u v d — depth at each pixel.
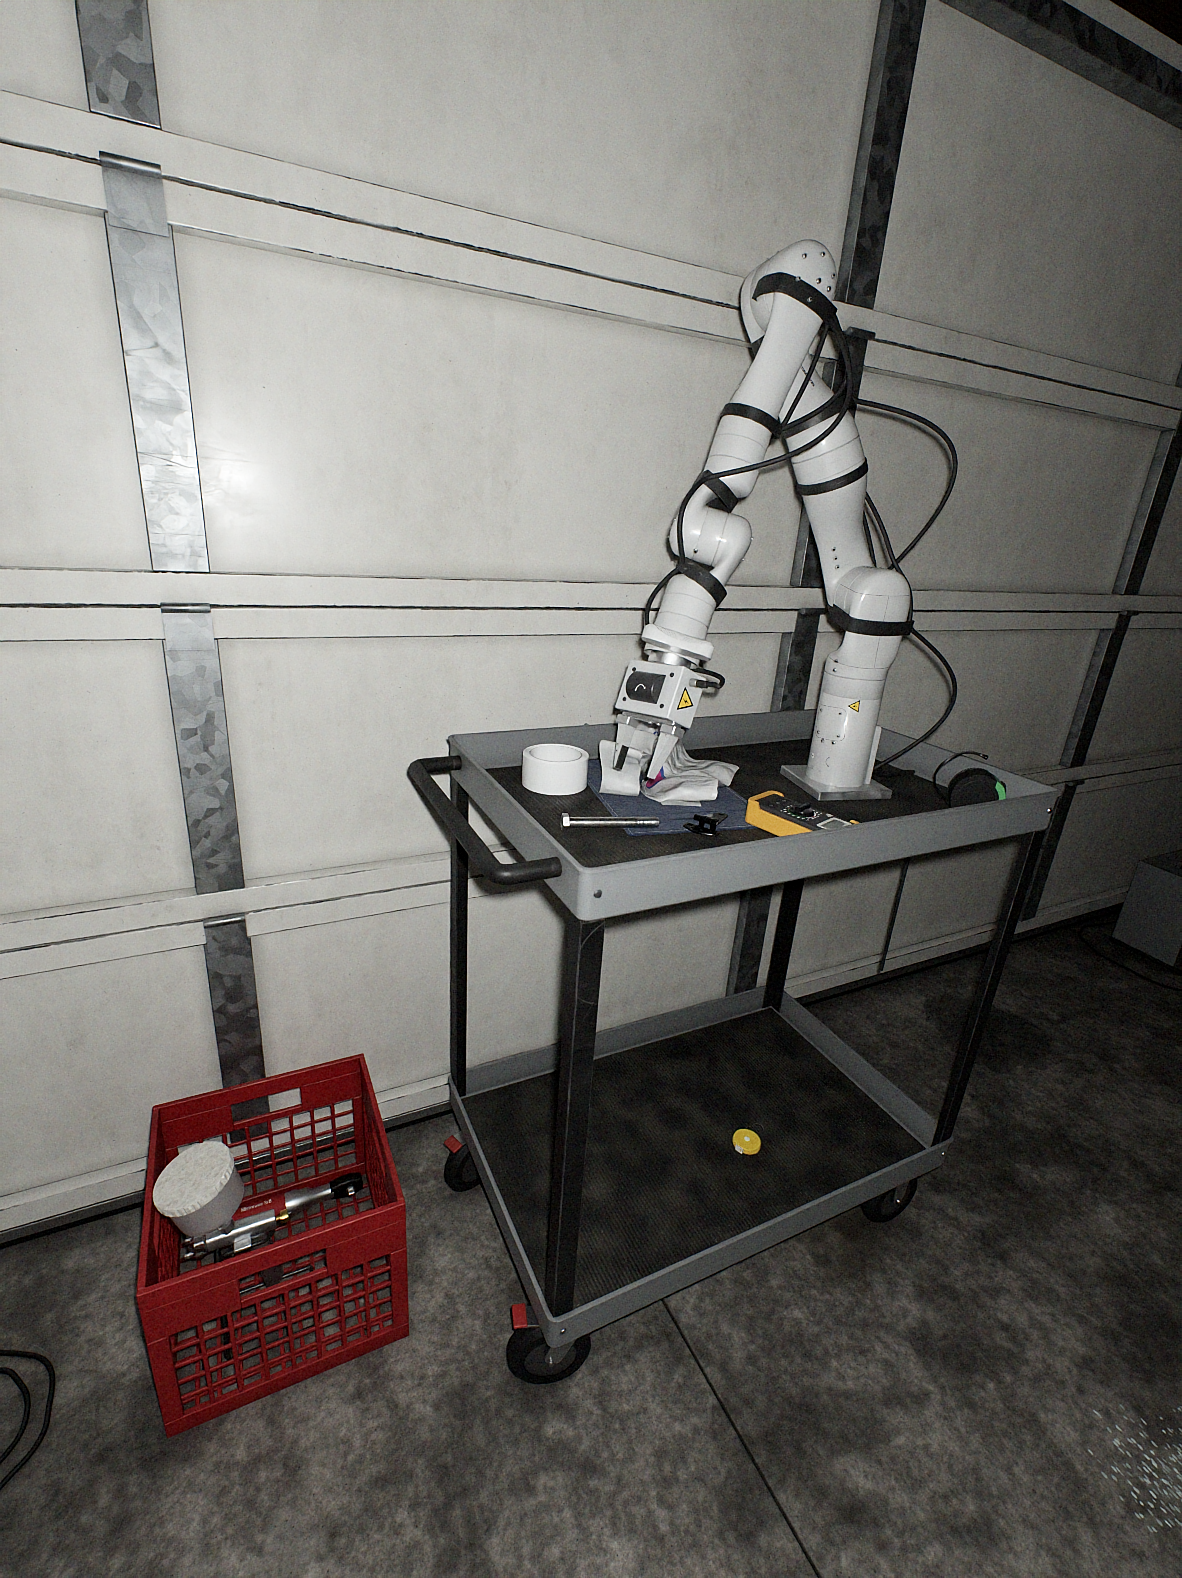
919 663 1.731
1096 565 1.900
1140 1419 1.073
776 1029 1.615
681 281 1.149
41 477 0.913
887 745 1.321
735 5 1.079
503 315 1.082
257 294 0.946
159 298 0.881
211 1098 1.190
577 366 1.153
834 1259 1.281
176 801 1.111
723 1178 1.236
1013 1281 1.263
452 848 1.176
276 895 1.198
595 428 1.199
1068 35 1.248
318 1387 1.047
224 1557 0.873
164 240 0.865
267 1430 0.995
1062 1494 0.982
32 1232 1.210
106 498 0.948
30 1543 0.874
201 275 0.915
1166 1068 1.814
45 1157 1.208
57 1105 1.188
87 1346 1.078
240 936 1.192
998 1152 1.530
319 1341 1.044
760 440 0.912
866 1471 0.993
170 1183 0.982
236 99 0.874
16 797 1.017
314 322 0.983
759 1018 1.647
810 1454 1.007
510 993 1.525
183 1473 0.945
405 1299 1.089
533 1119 1.331
